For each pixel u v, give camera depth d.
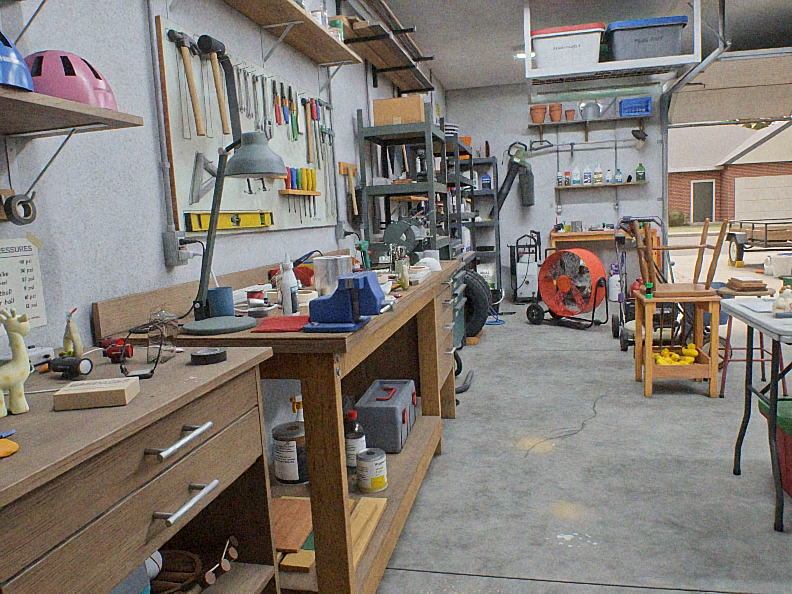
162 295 1.715
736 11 4.930
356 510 1.923
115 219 1.576
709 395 3.485
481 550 2.038
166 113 1.788
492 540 2.096
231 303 1.676
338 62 3.092
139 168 1.677
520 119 7.506
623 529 2.113
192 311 1.852
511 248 7.494
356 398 3.491
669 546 1.986
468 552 2.030
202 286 1.506
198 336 1.420
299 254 2.816
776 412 2.068
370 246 3.766
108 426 0.793
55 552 0.709
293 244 2.749
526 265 7.373
